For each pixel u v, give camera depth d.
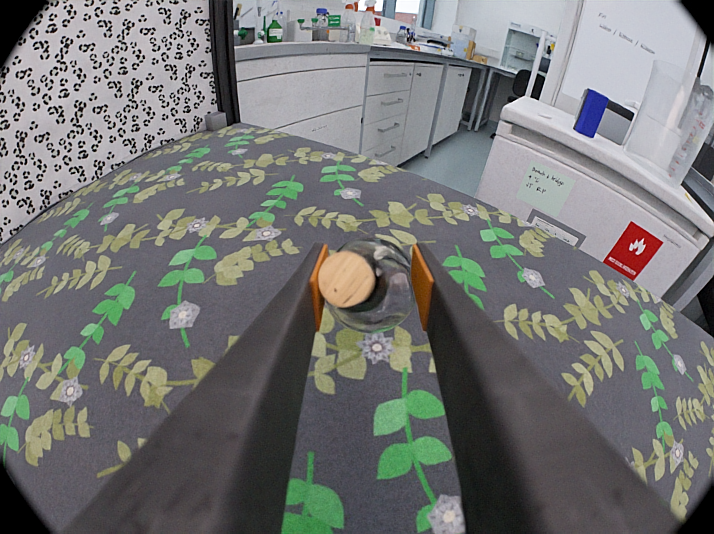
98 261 0.240
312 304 0.075
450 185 1.979
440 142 2.675
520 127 0.515
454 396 0.050
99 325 0.186
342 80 0.967
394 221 0.331
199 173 0.392
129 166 0.416
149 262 0.249
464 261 0.291
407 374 0.196
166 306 0.214
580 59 0.646
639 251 0.448
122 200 0.330
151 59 0.361
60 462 0.096
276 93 0.759
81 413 0.129
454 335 0.053
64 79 0.233
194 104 0.507
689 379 0.179
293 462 0.145
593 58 0.613
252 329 0.051
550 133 0.459
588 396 0.181
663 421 0.151
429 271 0.077
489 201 0.634
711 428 0.126
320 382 0.186
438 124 2.206
